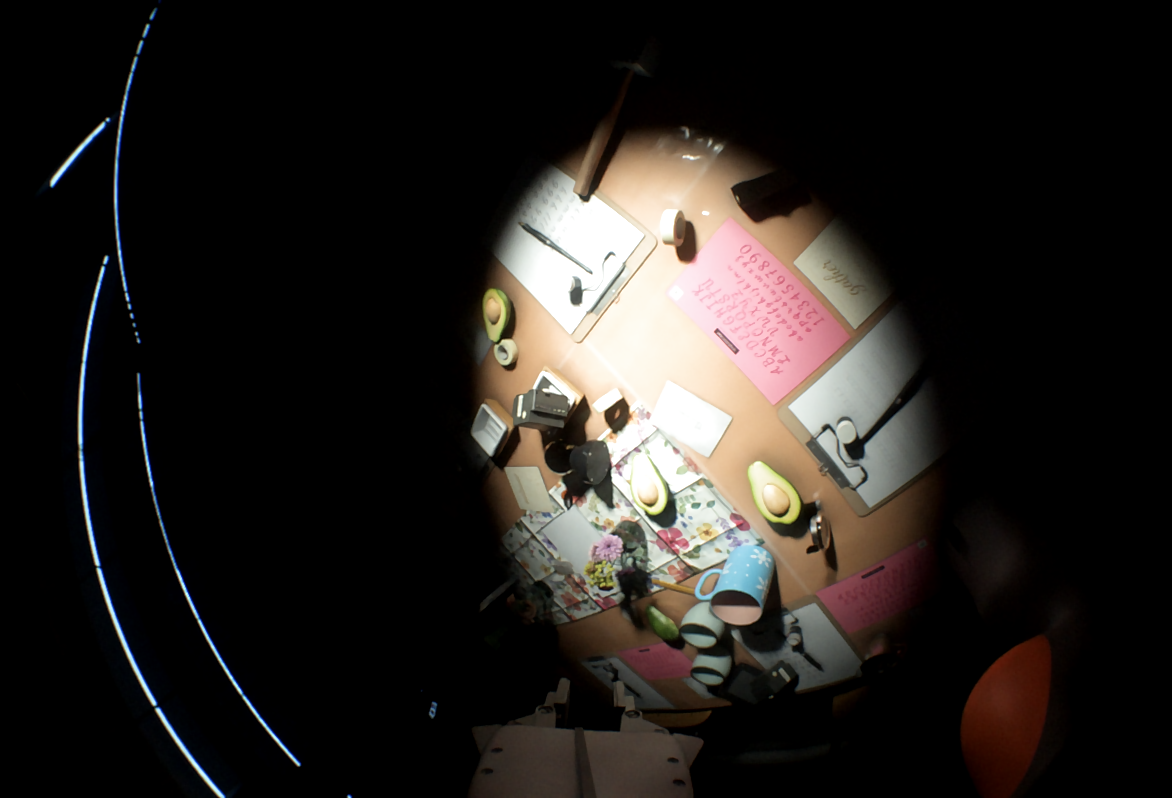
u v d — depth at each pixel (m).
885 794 0.647
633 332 0.606
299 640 3.901
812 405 0.473
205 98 1.907
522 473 0.888
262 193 1.561
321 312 1.308
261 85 1.822
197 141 2.450
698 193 0.467
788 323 0.462
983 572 0.250
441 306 2.057
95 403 1.423
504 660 1.561
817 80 0.704
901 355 0.375
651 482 0.641
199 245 4.071
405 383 2.594
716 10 0.732
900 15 0.343
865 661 0.464
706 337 0.540
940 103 0.471
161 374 4.248
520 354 0.765
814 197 0.379
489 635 1.255
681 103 0.419
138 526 1.701
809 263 0.416
